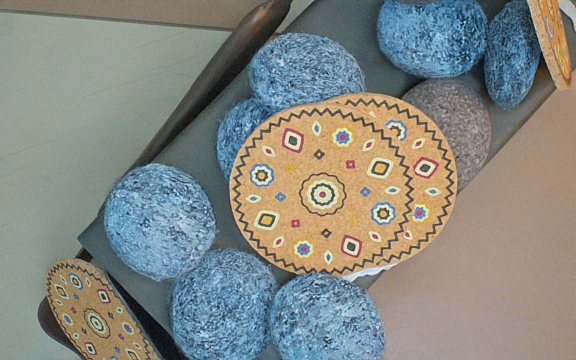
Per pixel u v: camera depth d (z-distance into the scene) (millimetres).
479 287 851
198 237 568
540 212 859
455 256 855
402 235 568
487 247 856
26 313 851
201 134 599
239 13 886
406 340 845
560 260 853
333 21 608
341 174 558
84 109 875
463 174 566
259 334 562
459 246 856
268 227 573
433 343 844
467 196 862
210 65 630
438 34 578
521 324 846
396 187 558
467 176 568
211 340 561
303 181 561
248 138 555
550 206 860
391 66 604
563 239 856
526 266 853
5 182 867
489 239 857
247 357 566
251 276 567
